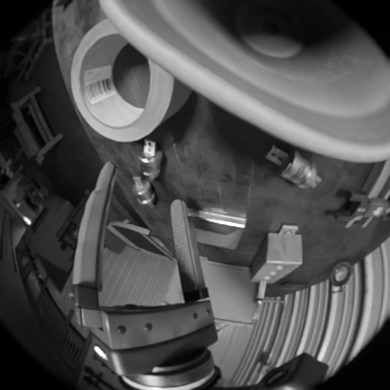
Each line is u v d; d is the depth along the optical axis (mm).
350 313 127
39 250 3062
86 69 75
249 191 173
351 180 102
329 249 206
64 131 1532
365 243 149
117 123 111
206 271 401
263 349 592
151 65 64
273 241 205
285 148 118
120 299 1898
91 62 73
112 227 1103
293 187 145
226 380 611
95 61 76
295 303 588
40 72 755
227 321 274
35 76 792
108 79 108
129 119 116
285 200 163
